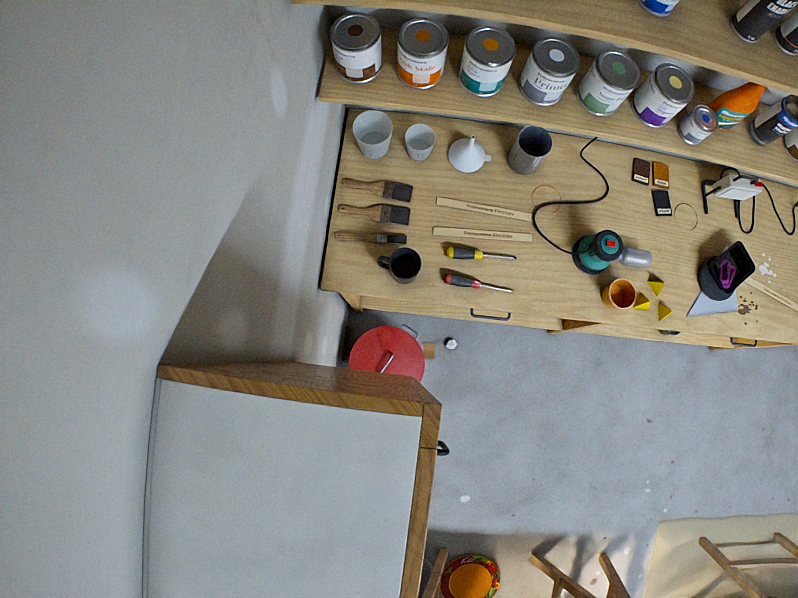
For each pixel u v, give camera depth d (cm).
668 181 135.5
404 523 42.2
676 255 132.6
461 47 99.4
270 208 78.3
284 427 43.7
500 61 85.5
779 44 64.7
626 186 136.0
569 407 213.3
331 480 42.9
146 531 41.9
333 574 41.4
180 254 47.6
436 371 216.5
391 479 42.9
